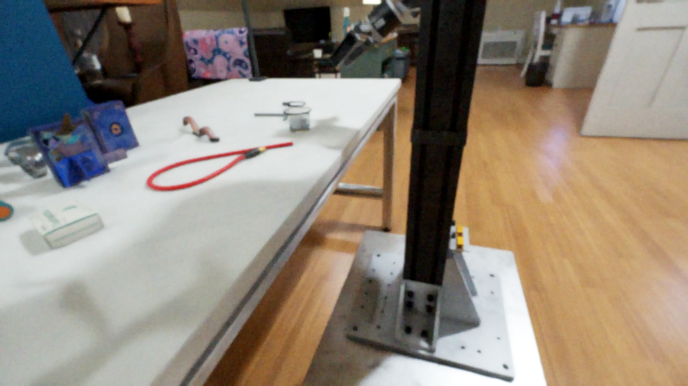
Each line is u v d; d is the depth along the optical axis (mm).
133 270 294
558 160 2075
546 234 1392
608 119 2343
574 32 3685
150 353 217
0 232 363
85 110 520
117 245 330
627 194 1657
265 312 1087
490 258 611
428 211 399
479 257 615
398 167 2099
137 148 605
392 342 451
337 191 1447
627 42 2093
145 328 235
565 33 3734
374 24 577
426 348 436
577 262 1229
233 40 3817
